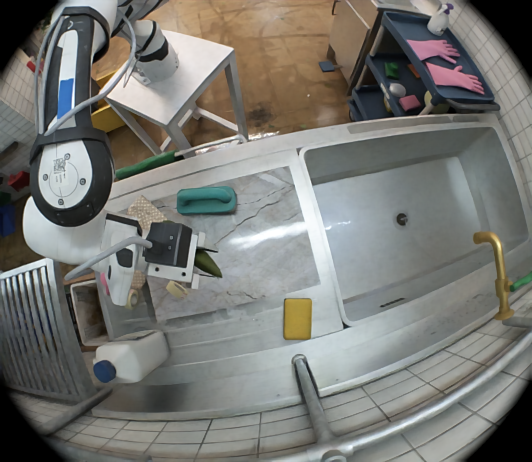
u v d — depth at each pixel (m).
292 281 0.688
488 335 0.403
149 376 0.656
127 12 0.502
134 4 0.493
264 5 1.880
